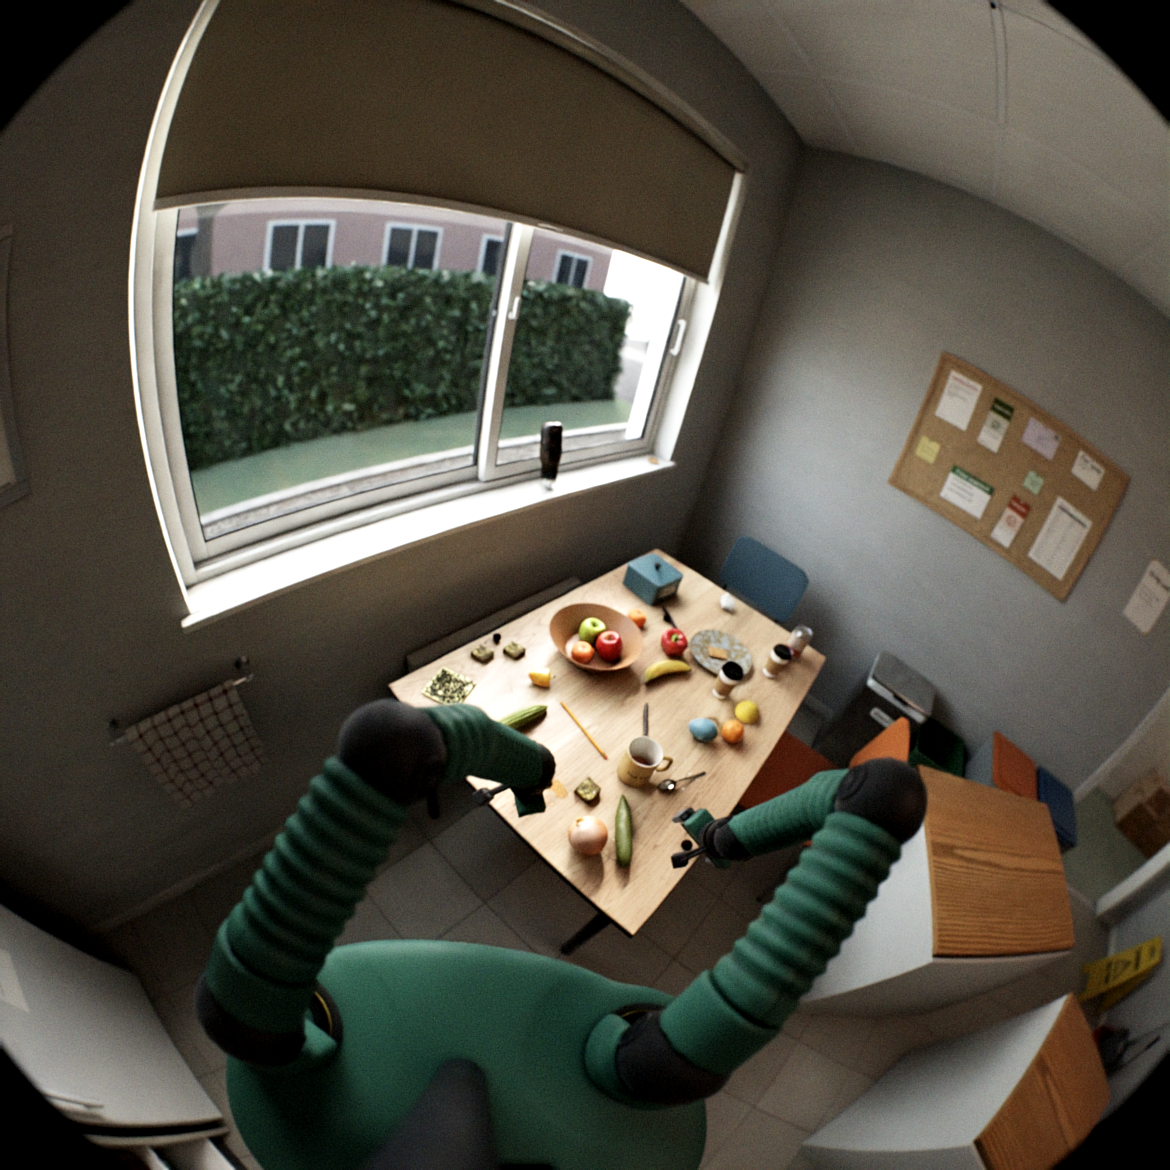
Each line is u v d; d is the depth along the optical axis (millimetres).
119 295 335
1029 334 1049
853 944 940
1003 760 1371
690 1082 222
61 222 165
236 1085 170
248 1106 153
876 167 1138
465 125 592
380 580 1106
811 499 2001
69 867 518
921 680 1757
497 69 522
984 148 587
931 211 1093
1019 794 1222
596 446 1677
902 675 1758
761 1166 528
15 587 354
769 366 1897
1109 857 1429
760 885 1486
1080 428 1024
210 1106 327
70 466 395
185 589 763
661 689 1250
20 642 382
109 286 312
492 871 1385
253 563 882
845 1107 682
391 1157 50
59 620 458
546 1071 304
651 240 1162
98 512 474
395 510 1146
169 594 660
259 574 860
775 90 895
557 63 578
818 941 269
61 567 438
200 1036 551
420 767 322
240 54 195
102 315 329
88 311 303
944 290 1231
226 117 284
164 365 540
